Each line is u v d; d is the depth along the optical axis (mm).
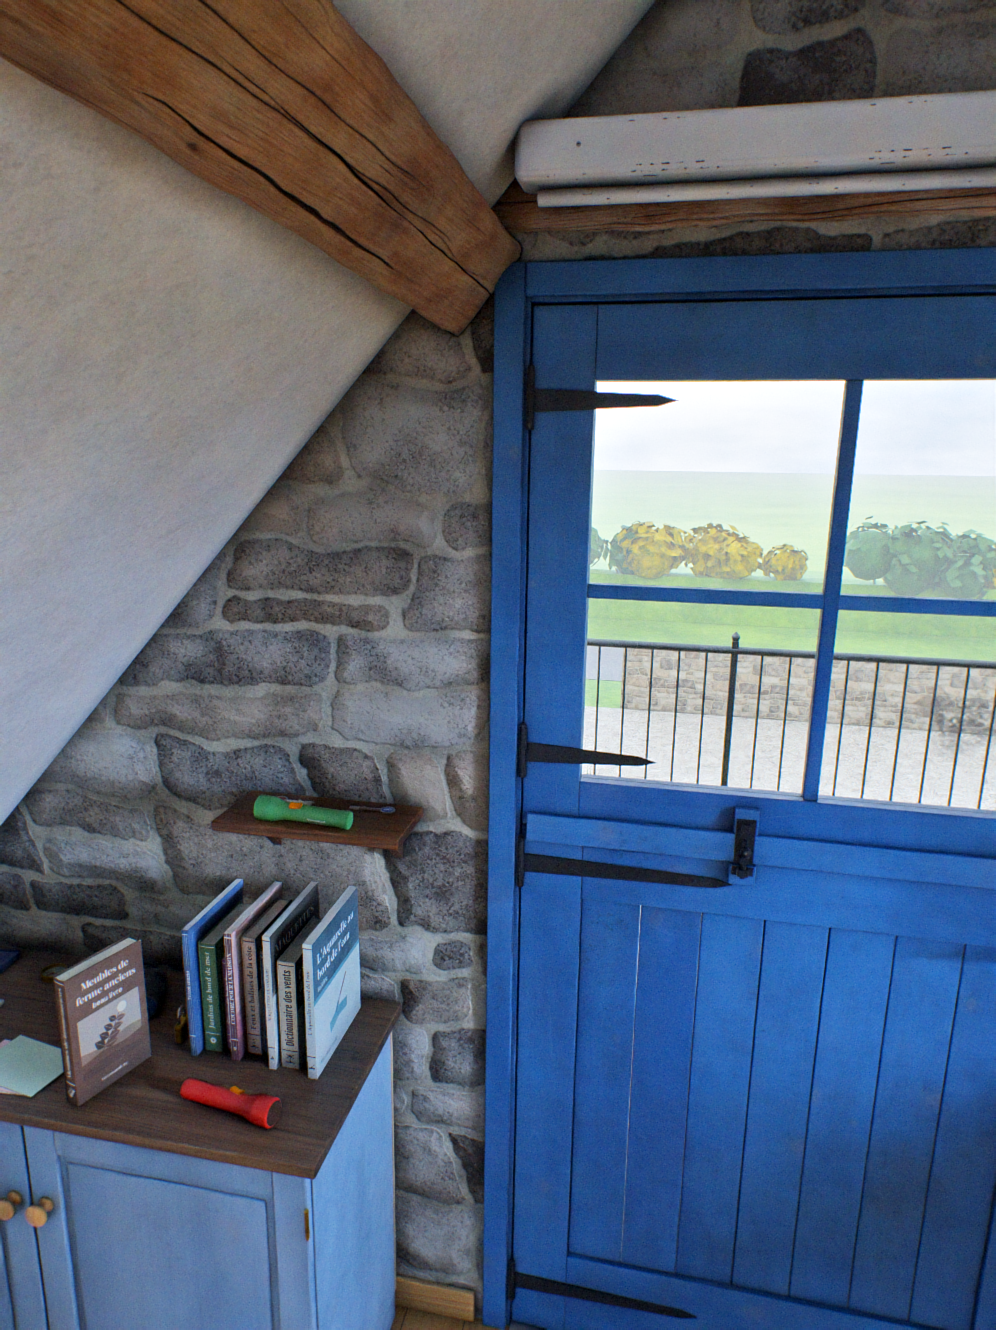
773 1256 1663
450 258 1120
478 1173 1750
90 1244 1439
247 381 1133
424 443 1429
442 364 1393
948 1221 1571
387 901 1647
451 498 1441
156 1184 1377
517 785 1534
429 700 1533
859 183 1145
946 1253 1586
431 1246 1818
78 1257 1452
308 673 1570
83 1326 1493
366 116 752
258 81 623
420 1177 1782
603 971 1598
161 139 604
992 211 1190
